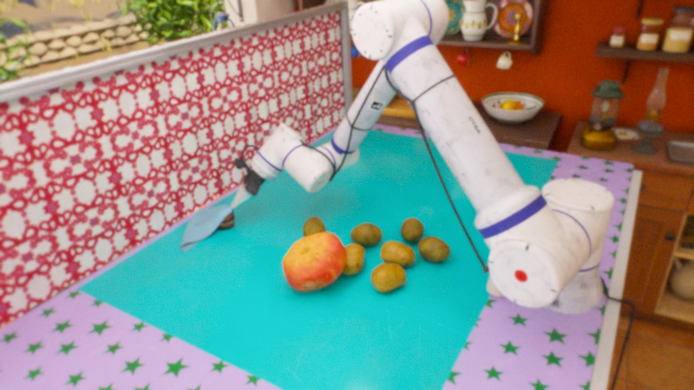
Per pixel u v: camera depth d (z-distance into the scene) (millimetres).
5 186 1213
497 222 1045
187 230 1629
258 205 1784
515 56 2614
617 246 1469
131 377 1103
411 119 2634
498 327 1193
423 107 1089
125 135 1462
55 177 1314
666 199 2157
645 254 2303
